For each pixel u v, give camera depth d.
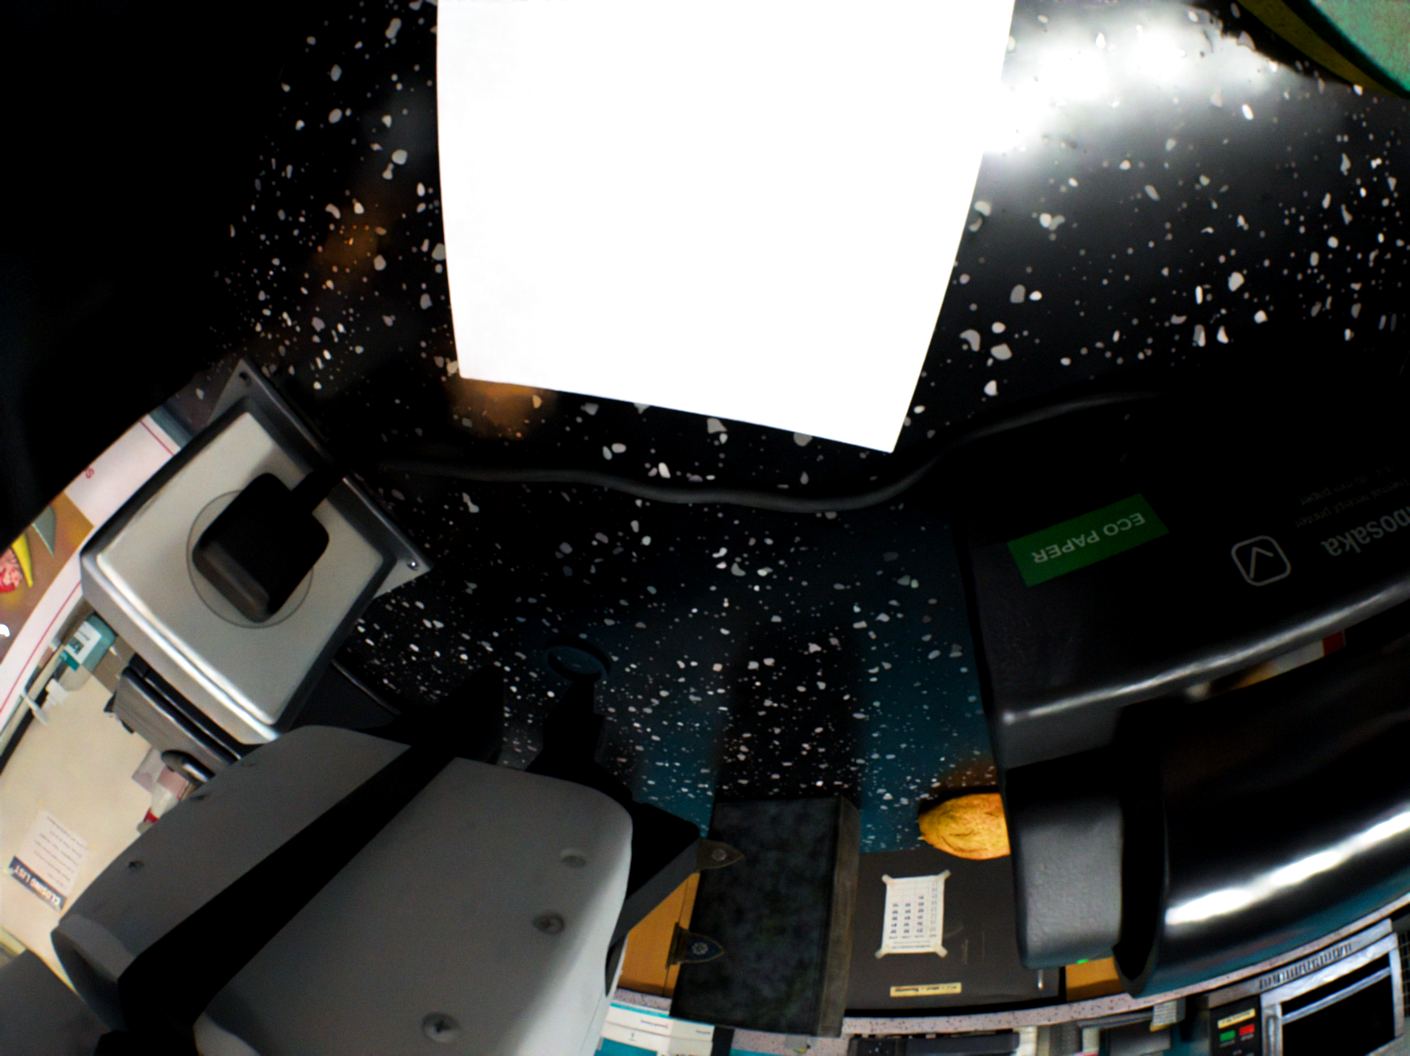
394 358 0.163
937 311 0.095
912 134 0.075
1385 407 0.064
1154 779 0.071
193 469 0.148
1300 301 0.086
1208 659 0.069
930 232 0.085
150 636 0.130
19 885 0.612
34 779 0.805
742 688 0.245
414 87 0.104
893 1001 0.992
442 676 0.299
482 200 0.095
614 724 0.291
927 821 0.293
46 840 0.765
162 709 0.208
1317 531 0.065
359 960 0.058
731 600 0.207
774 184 0.086
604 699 0.275
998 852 0.270
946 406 0.141
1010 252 0.110
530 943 0.073
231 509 0.141
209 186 0.107
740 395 0.116
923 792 0.288
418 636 0.275
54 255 0.065
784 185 0.085
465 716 0.170
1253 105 0.061
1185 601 0.077
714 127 0.080
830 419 0.115
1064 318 0.116
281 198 0.128
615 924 0.095
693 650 0.232
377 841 0.086
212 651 0.140
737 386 0.114
